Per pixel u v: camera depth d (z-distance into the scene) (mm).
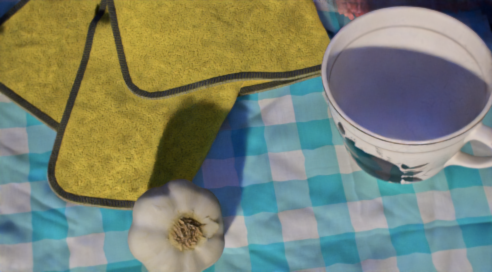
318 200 676
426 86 684
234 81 704
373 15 655
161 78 710
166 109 701
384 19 660
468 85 660
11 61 728
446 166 687
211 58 711
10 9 750
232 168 688
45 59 728
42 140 700
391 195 677
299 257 656
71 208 675
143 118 700
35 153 695
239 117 707
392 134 688
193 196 634
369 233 664
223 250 660
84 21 744
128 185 677
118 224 669
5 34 739
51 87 717
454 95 672
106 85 715
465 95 663
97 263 656
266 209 673
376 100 691
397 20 662
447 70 670
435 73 676
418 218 669
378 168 648
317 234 664
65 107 706
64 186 679
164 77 710
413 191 679
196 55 713
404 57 677
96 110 705
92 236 665
